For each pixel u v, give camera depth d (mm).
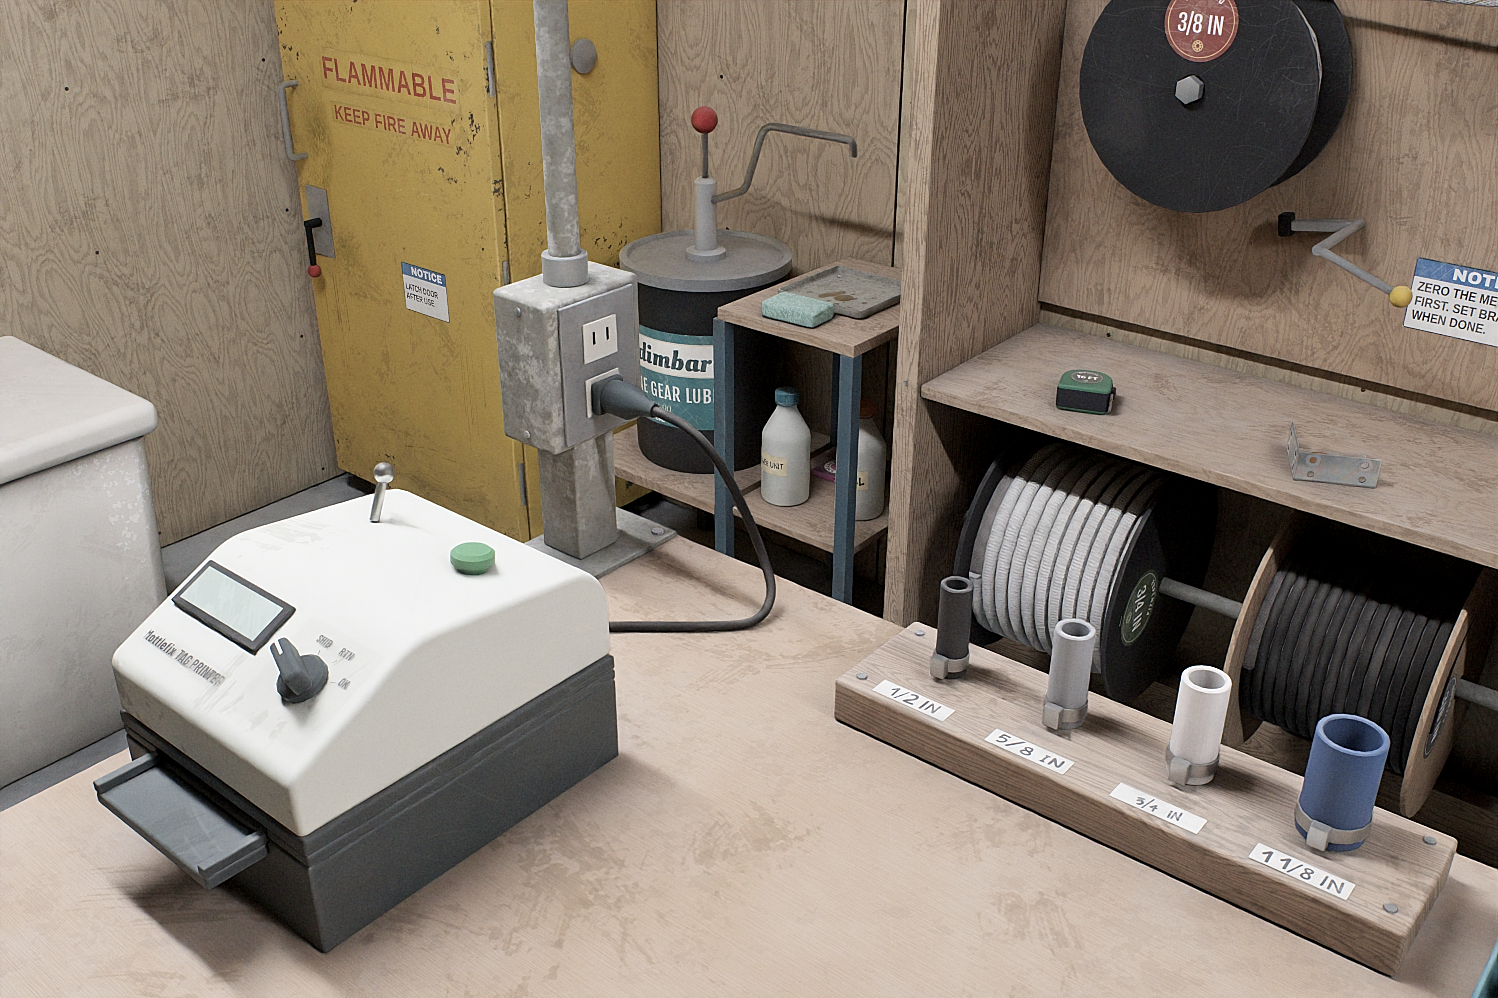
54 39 2439
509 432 995
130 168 2616
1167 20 1842
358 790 681
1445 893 735
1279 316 2057
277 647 675
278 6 2656
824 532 2364
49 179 2505
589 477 1017
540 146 2502
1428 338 1932
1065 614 2080
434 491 2898
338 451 3085
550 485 1028
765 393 2521
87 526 2177
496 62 2370
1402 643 1827
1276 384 2099
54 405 2167
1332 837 715
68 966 685
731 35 2540
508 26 2367
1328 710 1889
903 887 739
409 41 2449
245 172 2803
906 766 830
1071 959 694
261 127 2801
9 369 2299
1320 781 709
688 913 721
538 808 792
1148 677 2217
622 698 890
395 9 2443
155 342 2760
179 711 703
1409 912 680
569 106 909
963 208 2038
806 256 2610
